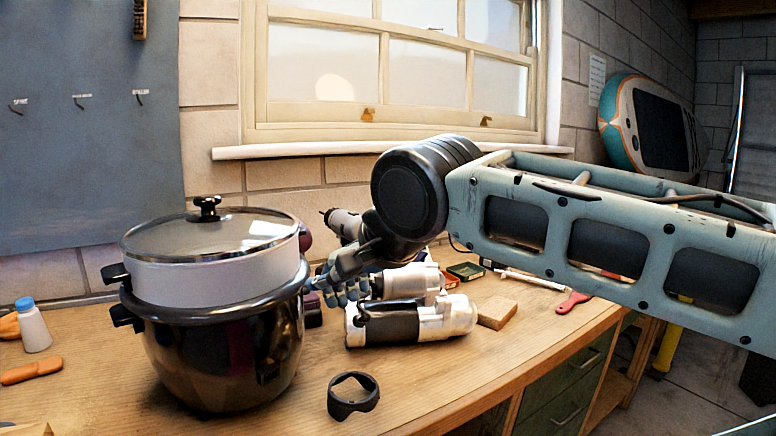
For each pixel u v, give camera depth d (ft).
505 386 1.752
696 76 8.536
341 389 1.736
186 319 1.149
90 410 1.346
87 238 2.258
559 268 0.641
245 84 2.940
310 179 3.159
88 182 2.189
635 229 0.509
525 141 4.943
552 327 2.273
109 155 2.233
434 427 1.517
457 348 2.099
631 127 4.903
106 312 2.292
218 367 1.268
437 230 0.839
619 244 0.564
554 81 4.807
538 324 2.327
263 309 1.287
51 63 1.857
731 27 7.180
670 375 5.082
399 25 3.610
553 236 0.631
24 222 1.977
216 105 2.617
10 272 2.001
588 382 2.935
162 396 1.547
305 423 1.485
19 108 1.807
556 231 0.623
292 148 2.861
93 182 2.209
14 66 1.719
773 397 3.715
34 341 1.670
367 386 1.716
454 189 0.770
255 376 1.367
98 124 2.142
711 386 4.554
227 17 2.466
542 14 4.624
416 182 0.818
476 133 4.409
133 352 1.871
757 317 0.379
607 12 5.091
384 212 0.940
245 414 1.508
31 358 1.613
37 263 2.112
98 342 1.910
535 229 0.687
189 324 1.156
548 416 2.611
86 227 2.241
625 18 5.479
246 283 1.273
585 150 5.399
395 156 0.847
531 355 1.977
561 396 2.631
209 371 1.261
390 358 2.013
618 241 0.564
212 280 1.195
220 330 1.241
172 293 1.168
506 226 0.739
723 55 7.610
